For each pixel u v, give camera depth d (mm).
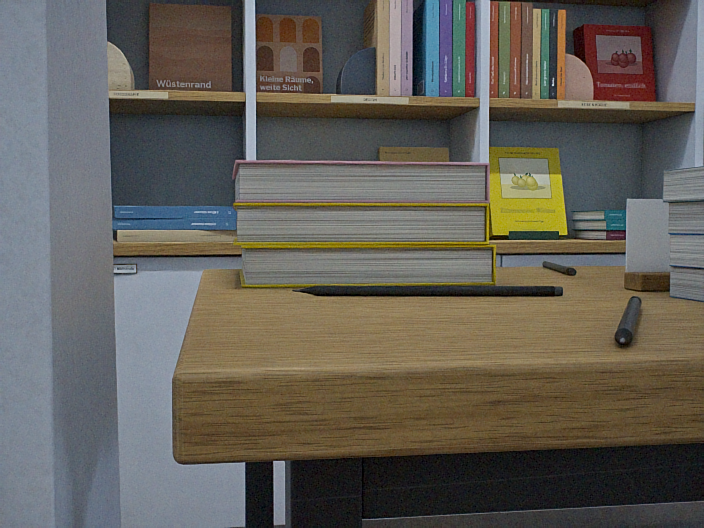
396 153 2274
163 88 2270
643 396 319
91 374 379
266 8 2382
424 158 2283
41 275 287
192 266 1964
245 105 2142
